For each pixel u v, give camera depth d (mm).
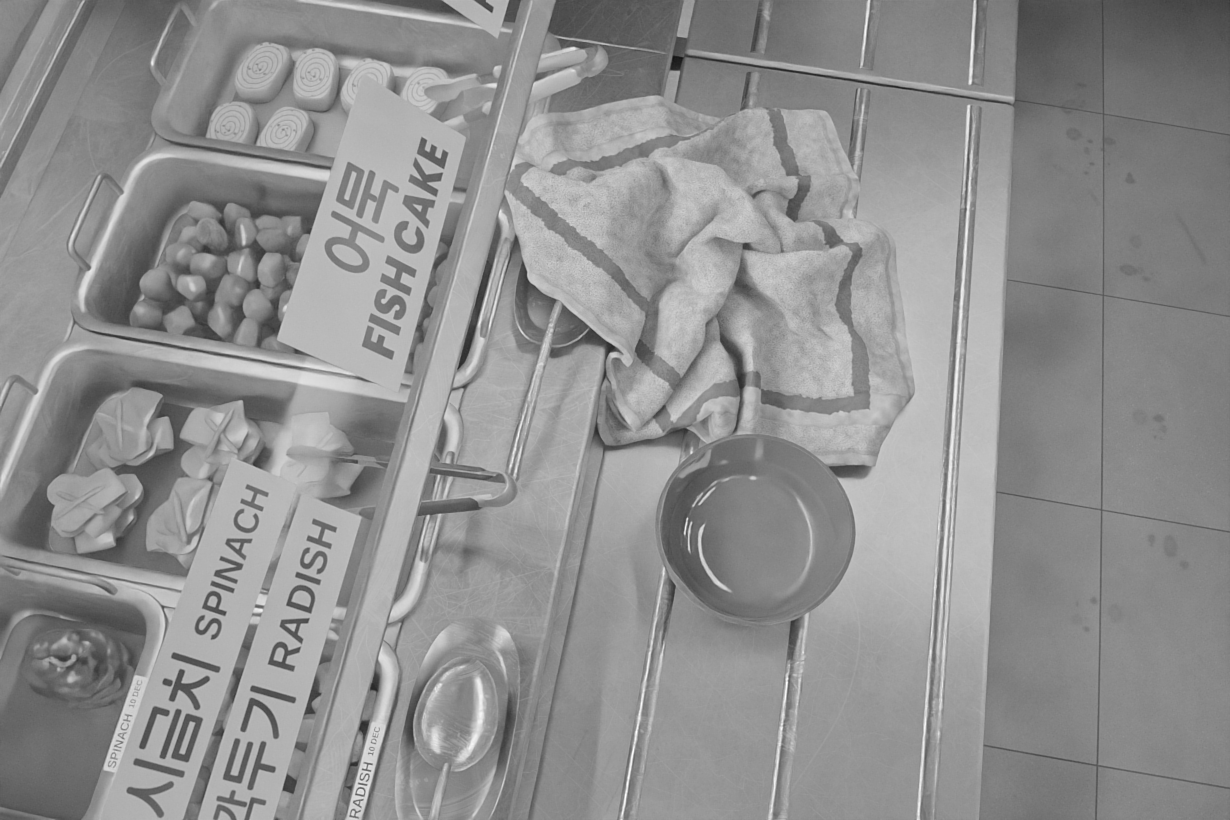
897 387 933
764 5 1122
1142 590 1750
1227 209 2040
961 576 887
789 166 1030
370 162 489
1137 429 1861
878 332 970
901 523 905
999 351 969
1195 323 1943
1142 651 1711
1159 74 2167
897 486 918
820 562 873
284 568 426
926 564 891
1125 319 1945
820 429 931
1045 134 2105
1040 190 2054
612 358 919
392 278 484
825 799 819
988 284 996
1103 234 2016
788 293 944
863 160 1050
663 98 1012
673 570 834
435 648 800
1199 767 1640
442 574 832
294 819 410
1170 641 1717
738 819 813
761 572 880
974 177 1040
